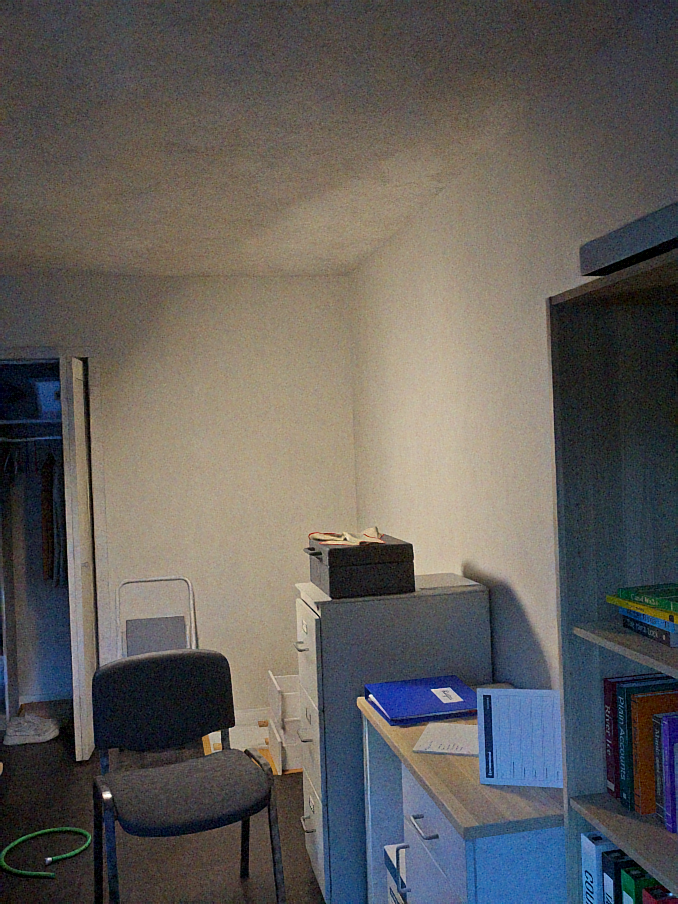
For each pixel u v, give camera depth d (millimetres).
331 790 2780
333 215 3531
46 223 3484
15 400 4998
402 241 3767
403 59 2111
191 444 4645
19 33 1907
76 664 4247
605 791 1768
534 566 2575
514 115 2507
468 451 3078
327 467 4800
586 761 1759
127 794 2616
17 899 2972
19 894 3006
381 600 2814
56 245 3858
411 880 2154
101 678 2910
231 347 4689
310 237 3891
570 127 2253
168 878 3078
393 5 1847
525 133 2518
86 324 4532
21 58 2027
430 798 1971
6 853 3320
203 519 4659
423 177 3066
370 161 2869
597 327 1763
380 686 2614
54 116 2383
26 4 1785
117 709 2919
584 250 1509
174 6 1816
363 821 2802
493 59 2130
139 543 4589
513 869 1769
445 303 3254
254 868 3128
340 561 2796
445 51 2076
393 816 2667
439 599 2855
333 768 2781
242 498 4702
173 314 4625
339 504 4815
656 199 1888
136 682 2968
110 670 2932
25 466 5152
